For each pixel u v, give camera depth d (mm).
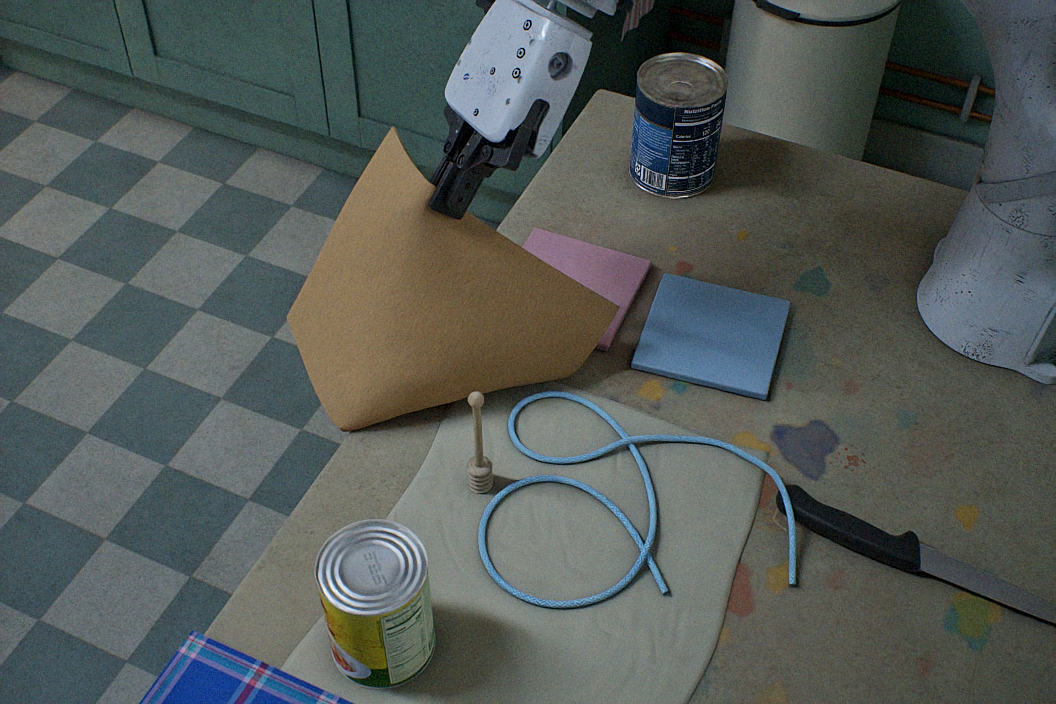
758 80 2252
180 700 901
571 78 936
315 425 2213
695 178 1263
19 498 2102
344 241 1068
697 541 998
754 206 1270
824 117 2260
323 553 870
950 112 2548
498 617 950
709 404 1094
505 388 1087
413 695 907
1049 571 981
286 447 2179
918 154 2628
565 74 937
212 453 2169
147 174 2670
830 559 988
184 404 2243
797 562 986
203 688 908
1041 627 948
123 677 1883
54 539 2048
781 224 1252
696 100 1205
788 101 2245
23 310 2397
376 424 1076
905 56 2508
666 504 1021
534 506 1019
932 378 1116
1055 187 995
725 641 939
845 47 2155
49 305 2407
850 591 968
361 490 1030
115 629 1937
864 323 1161
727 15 2598
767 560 987
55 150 2723
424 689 910
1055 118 973
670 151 1234
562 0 921
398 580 855
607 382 1110
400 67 2319
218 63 2521
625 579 966
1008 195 1027
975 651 934
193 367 2302
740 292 1173
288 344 2343
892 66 2501
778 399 1099
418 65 2297
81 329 2365
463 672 919
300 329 1120
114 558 2024
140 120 2796
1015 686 915
